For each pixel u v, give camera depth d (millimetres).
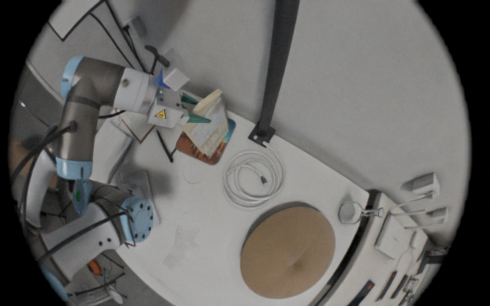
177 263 307
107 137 441
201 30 258
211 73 399
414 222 232
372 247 253
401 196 266
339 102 238
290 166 393
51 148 80
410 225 235
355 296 186
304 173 384
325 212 342
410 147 158
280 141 420
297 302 243
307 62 212
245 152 406
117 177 333
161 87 194
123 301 594
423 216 187
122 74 130
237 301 261
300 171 387
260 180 384
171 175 397
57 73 152
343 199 349
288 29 125
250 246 290
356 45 125
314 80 237
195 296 266
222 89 447
